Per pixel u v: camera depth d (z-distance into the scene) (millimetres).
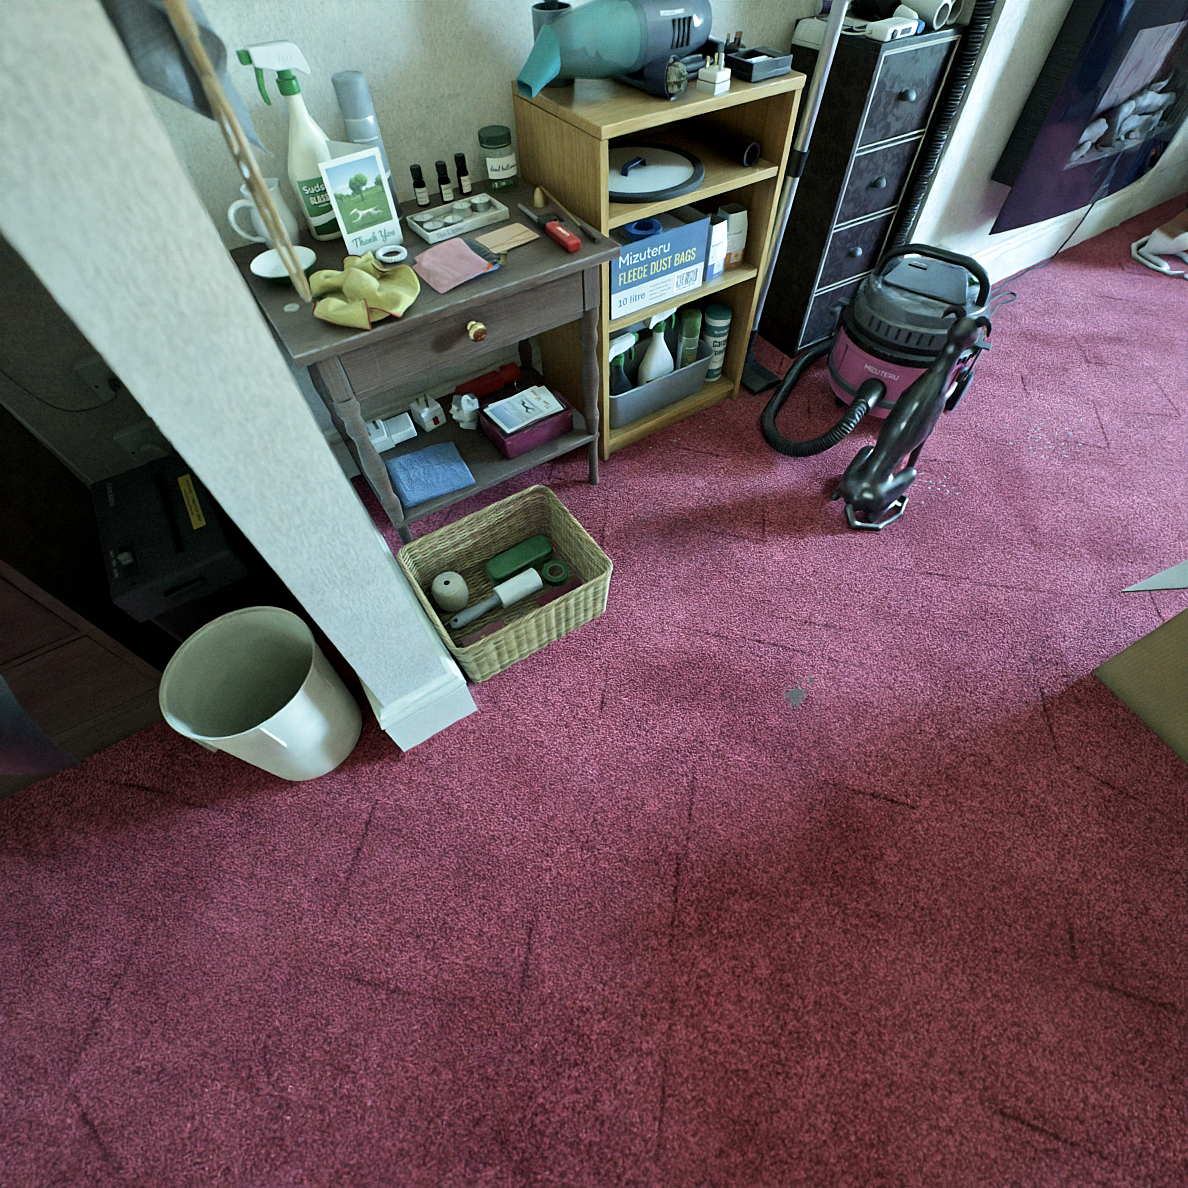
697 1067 840
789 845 1011
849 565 1359
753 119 1224
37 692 968
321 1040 867
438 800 1068
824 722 1139
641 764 1099
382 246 1037
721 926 942
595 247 1031
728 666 1214
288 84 898
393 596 820
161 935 950
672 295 1329
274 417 551
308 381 1334
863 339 1451
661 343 1478
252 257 1037
